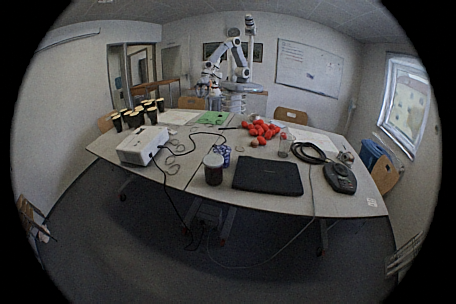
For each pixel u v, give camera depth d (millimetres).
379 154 852
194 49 2492
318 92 2298
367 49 1095
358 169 672
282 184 573
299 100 2563
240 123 1151
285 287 632
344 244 812
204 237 1051
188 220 1029
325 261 737
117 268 617
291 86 2389
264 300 564
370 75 1317
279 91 2600
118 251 762
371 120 1547
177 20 2063
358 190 523
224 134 983
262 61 2340
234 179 599
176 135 964
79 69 916
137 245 876
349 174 597
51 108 637
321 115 2557
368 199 455
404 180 619
